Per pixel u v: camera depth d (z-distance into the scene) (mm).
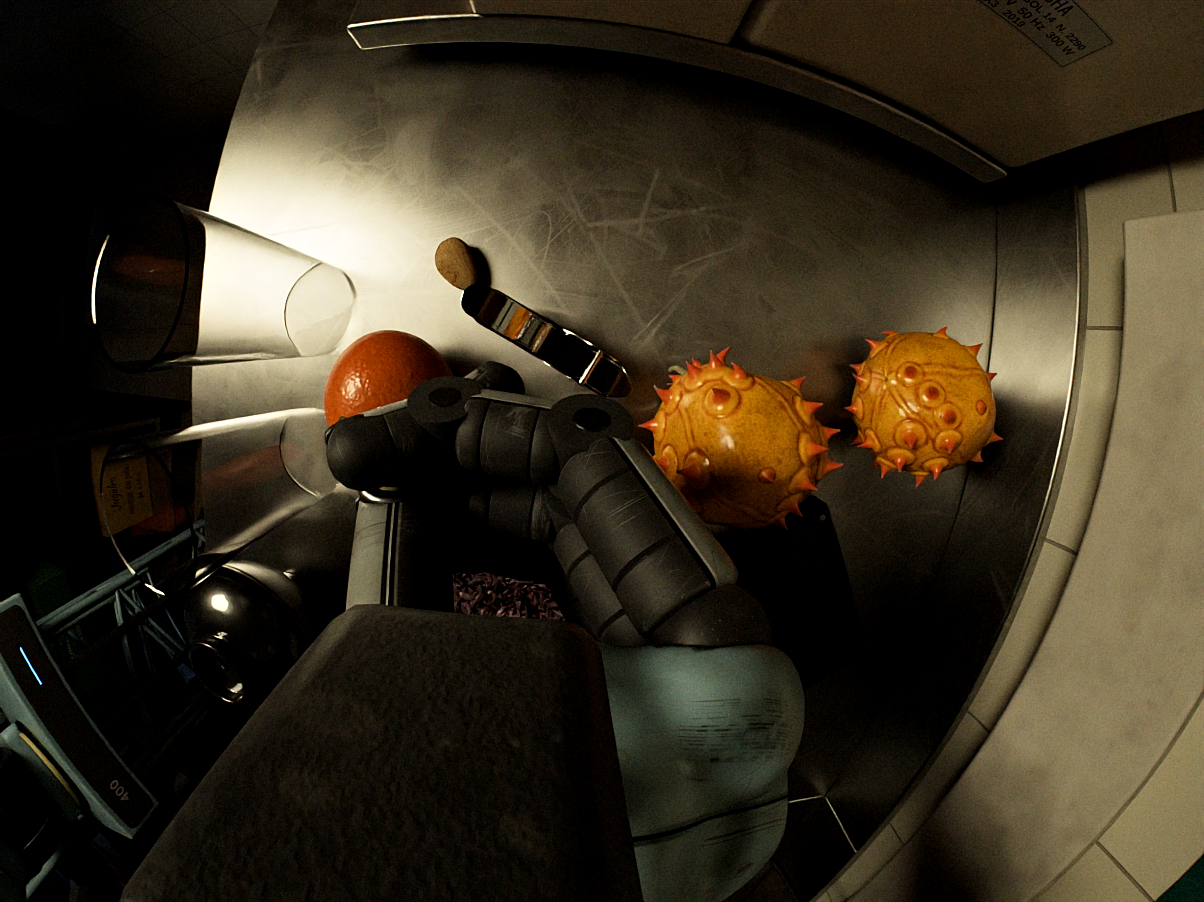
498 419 110
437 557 113
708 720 59
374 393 170
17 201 693
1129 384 119
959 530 273
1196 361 79
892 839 244
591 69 203
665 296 235
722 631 75
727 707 60
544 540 135
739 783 57
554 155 214
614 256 229
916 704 272
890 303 243
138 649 857
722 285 235
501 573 155
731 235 230
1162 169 90
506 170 214
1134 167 109
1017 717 153
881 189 227
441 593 107
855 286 240
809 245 233
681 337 240
